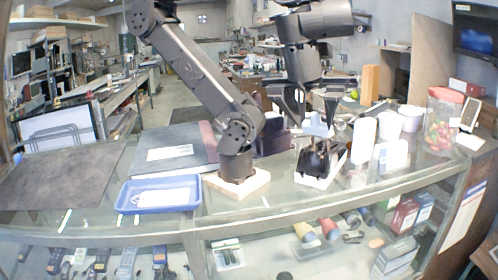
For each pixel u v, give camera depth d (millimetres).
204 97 422
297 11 339
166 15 414
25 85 2915
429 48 1013
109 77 2620
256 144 600
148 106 4978
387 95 1680
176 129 737
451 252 759
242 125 409
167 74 9785
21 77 2971
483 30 698
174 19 419
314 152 470
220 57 8255
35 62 3198
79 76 5310
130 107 3663
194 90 422
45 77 3942
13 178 486
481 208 712
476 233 812
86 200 430
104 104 2002
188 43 414
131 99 4533
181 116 4157
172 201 435
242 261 627
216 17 9873
